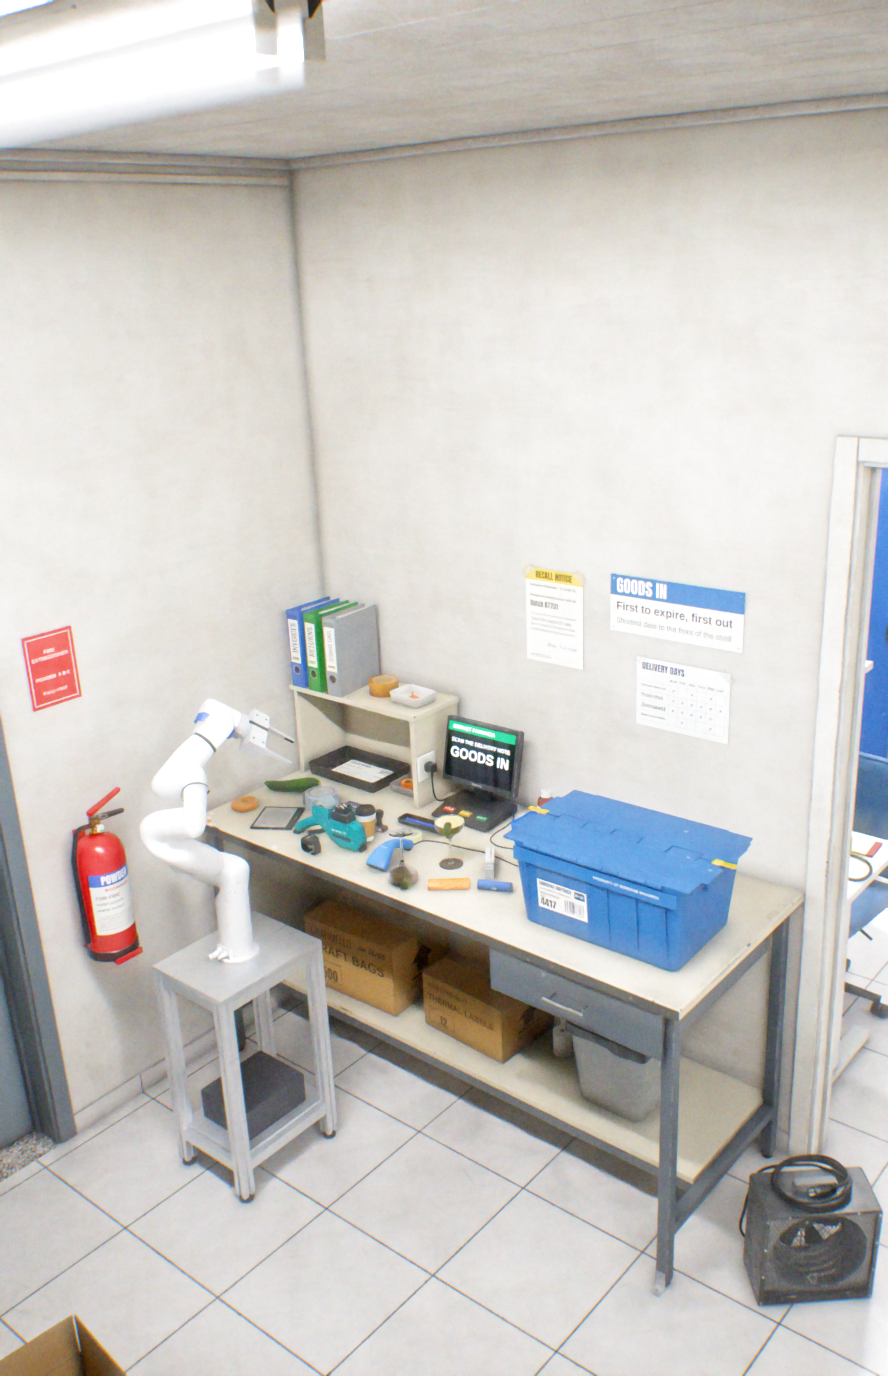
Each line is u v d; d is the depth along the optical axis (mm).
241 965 3409
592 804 3281
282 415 3909
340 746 4321
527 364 3387
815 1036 3415
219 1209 3468
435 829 3728
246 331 3732
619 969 2967
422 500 3788
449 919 3221
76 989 3699
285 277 3812
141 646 3645
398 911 4108
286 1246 3327
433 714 3845
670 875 2891
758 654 3185
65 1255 3314
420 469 3755
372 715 4206
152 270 3430
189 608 3760
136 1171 3627
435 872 3470
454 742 3840
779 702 3187
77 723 3520
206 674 3863
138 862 3794
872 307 2742
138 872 3801
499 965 3160
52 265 3187
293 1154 3676
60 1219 3445
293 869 4353
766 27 1787
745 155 2825
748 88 2457
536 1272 3211
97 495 3428
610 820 3185
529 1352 2969
